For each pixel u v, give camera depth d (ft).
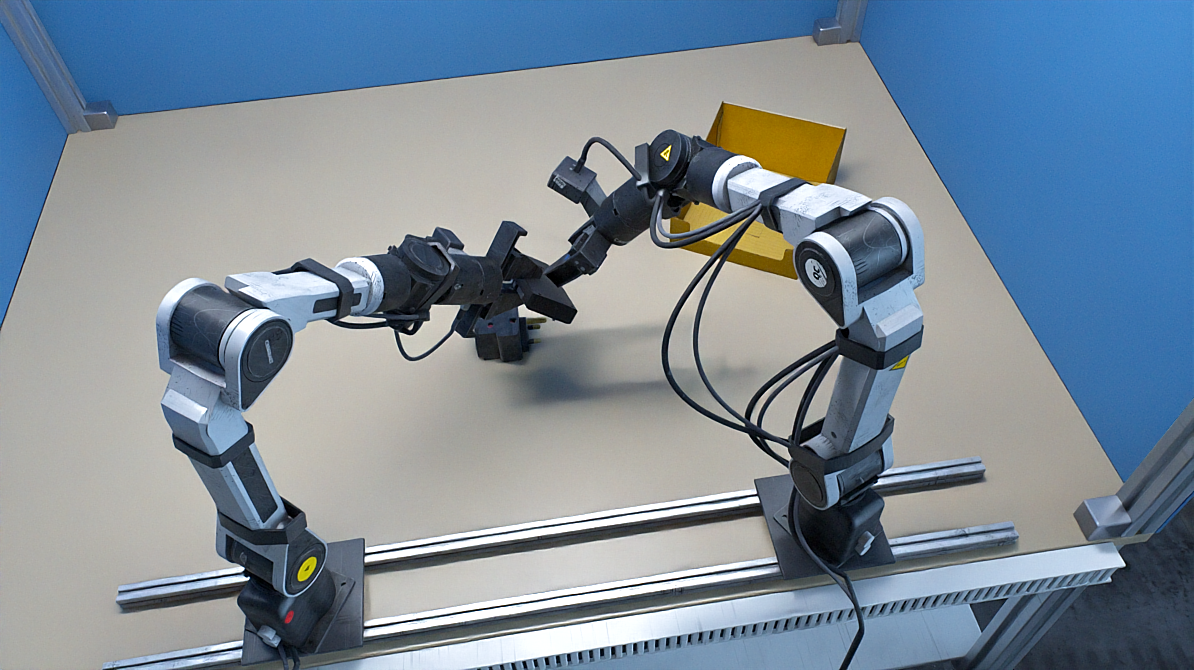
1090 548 3.497
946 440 3.811
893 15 5.141
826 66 5.514
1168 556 6.078
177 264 4.638
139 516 3.723
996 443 3.794
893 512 3.610
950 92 4.614
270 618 3.077
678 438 3.865
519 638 3.351
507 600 3.365
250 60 5.302
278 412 4.028
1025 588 3.492
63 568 3.590
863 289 2.601
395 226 4.760
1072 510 3.589
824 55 5.586
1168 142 3.162
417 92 5.499
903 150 4.996
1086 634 5.779
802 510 3.370
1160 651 5.693
